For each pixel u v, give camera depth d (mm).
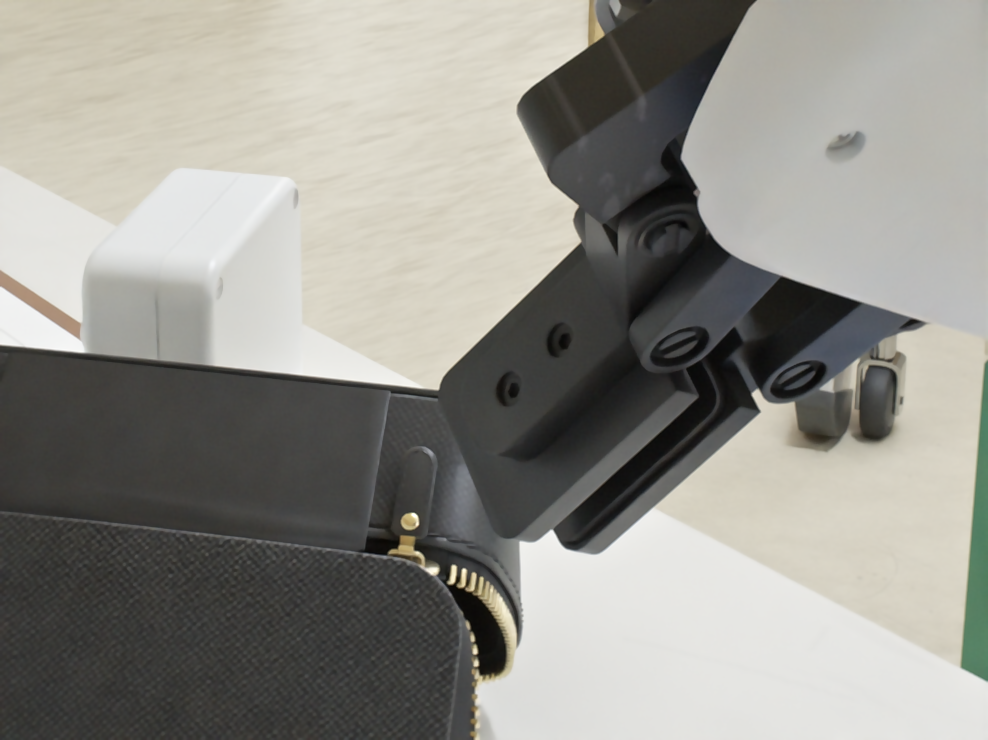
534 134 367
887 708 540
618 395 406
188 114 2171
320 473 491
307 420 496
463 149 2364
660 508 2483
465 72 2341
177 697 470
